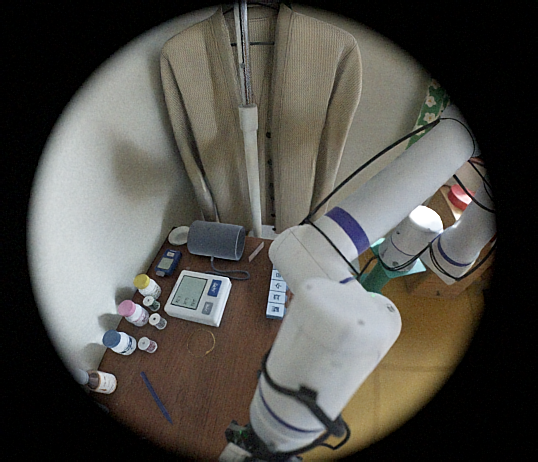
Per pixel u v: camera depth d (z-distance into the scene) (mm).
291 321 197
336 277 308
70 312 369
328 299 187
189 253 651
